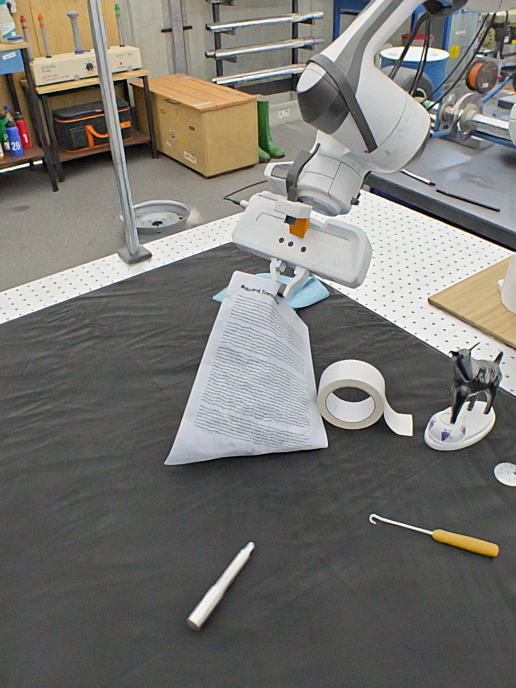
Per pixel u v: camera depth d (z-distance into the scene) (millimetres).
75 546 703
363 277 770
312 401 844
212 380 771
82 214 3268
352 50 642
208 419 767
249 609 632
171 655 592
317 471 790
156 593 650
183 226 2935
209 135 3480
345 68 640
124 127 3835
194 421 766
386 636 602
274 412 782
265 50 4343
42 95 3383
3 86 3592
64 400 923
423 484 765
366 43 644
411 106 691
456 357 730
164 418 883
